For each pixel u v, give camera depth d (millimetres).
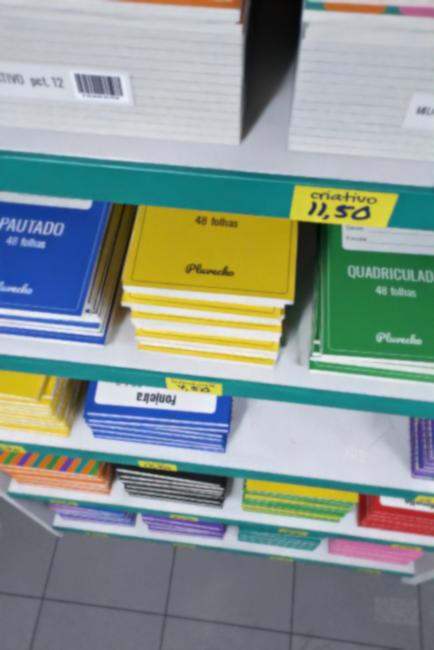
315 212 357
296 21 408
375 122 325
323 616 1615
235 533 1596
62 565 1684
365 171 342
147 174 348
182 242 506
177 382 614
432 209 344
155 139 357
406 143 336
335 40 284
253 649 1580
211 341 572
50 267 547
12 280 541
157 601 1637
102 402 820
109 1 273
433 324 549
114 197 370
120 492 1265
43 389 795
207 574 1668
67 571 1677
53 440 919
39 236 565
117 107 339
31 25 300
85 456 921
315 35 283
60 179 361
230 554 1693
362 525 1213
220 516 1239
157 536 1594
